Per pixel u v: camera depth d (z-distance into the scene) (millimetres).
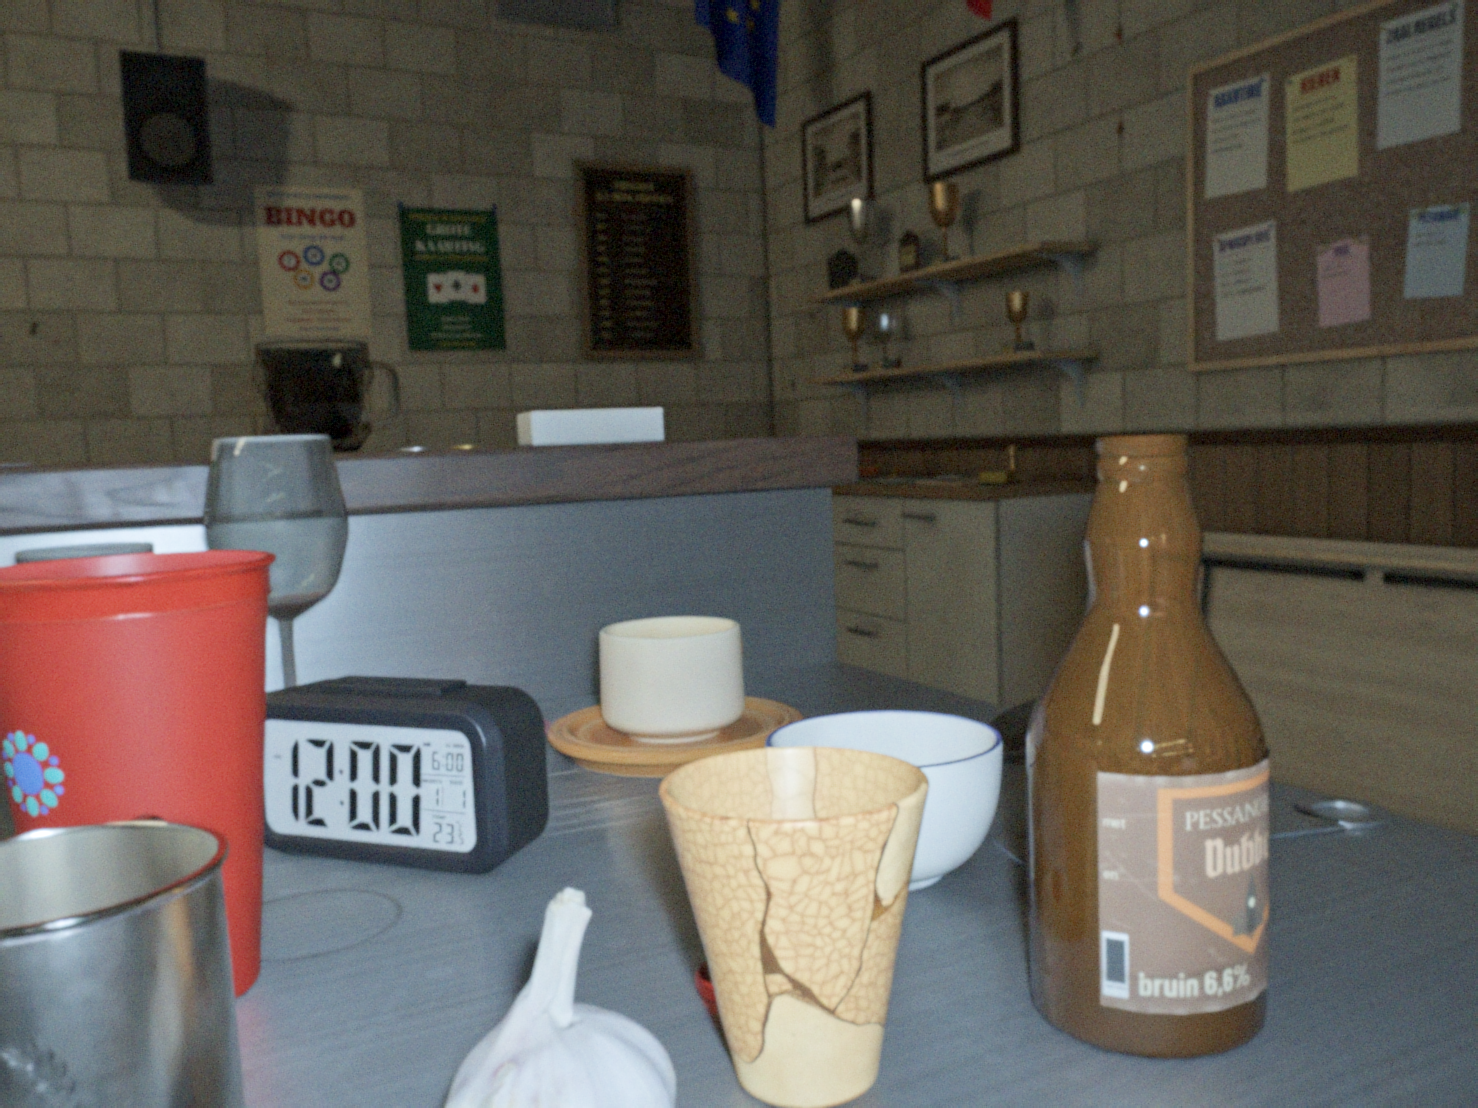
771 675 931
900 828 315
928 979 404
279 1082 354
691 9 5648
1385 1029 360
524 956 435
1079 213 4005
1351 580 3163
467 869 510
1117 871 343
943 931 443
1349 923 436
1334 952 413
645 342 5643
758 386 5935
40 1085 252
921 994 394
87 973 256
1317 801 567
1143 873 340
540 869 524
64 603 359
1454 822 2881
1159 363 3751
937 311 4727
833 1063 325
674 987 406
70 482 718
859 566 4550
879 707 808
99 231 4622
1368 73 3050
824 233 5422
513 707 523
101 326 4647
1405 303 3011
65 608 359
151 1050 266
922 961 418
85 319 4621
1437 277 2932
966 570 3971
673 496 908
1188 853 338
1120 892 344
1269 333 3370
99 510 725
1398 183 3003
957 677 4060
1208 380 3586
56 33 4517
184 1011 273
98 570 438
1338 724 3168
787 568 954
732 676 693
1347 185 3125
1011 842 529
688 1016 385
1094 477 4025
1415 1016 367
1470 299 2867
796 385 5747
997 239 4379
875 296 5025
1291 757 3286
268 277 4898
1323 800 568
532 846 554
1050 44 4063
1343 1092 327
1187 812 337
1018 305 4082
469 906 485
